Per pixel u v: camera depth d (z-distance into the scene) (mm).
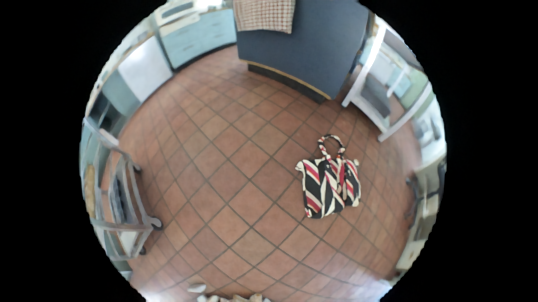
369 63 292
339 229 417
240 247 404
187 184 506
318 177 485
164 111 727
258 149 575
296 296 265
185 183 507
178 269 305
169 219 428
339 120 659
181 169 535
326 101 727
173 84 917
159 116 710
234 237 421
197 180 515
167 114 707
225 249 396
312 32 285
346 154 565
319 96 653
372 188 482
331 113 680
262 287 309
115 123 567
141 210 301
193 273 313
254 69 834
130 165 387
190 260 349
